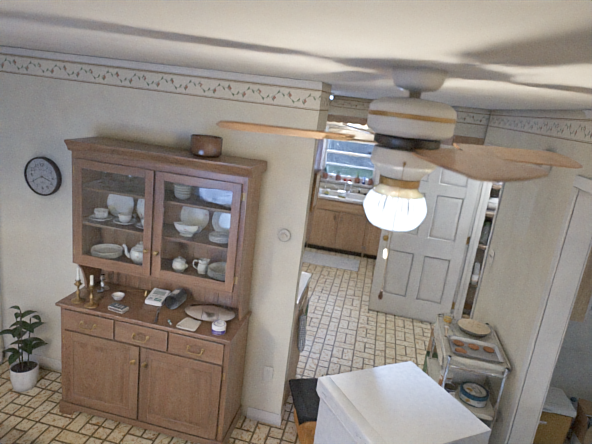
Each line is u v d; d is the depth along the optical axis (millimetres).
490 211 5040
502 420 2990
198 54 1654
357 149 19282
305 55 1212
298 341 3449
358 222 7056
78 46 2073
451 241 4987
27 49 3054
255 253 3079
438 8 499
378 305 5357
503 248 3585
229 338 2799
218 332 2809
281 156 2886
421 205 1272
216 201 2943
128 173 2791
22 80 3161
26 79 3152
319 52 1095
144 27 1008
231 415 3157
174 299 3187
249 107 2859
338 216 7120
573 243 2483
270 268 3081
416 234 5072
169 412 3012
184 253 3181
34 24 1257
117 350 2987
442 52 847
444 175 4850
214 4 631
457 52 824
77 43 1863
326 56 1173
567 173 2610
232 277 2799
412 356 4503
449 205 4905
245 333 3164
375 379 2530
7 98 3219
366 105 6906
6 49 3113
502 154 1313
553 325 2606
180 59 2131
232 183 2659
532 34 585
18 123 3246
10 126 3266
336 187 7609
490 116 4829
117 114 3065
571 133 2649
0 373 3567
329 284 6033
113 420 3140
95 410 3155
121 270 2986
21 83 3168
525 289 2962
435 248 5042
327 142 7633
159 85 2953
